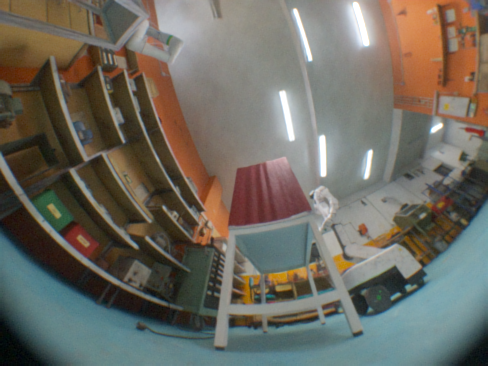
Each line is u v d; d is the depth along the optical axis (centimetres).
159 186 142.5
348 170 335.7
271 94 270.0
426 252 88.7
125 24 51.1
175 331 30.3
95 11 38.5
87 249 30.2
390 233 190.5
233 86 264.6
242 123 290.0
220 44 234.9
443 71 101.1
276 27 222.4
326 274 159.8
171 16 205.6
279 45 235.9
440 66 108.0
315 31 221.4
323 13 204.6
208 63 247.8
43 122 35.5
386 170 336.1
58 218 23.6
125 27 51.9
